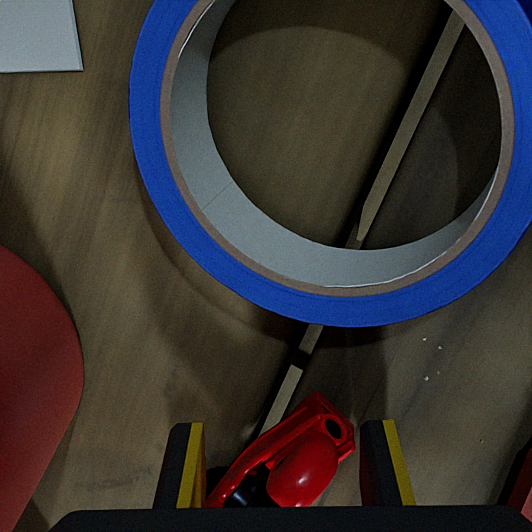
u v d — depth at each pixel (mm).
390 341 269
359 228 798
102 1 257
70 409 292
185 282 281
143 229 279
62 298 296
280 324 277
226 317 281
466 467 276
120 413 306
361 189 260
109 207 280
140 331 292
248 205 263
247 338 282
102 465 316
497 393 265
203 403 295
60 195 283
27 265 291
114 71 263
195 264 278
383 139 253
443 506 205
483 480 276
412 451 280
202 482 263
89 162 276
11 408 248
